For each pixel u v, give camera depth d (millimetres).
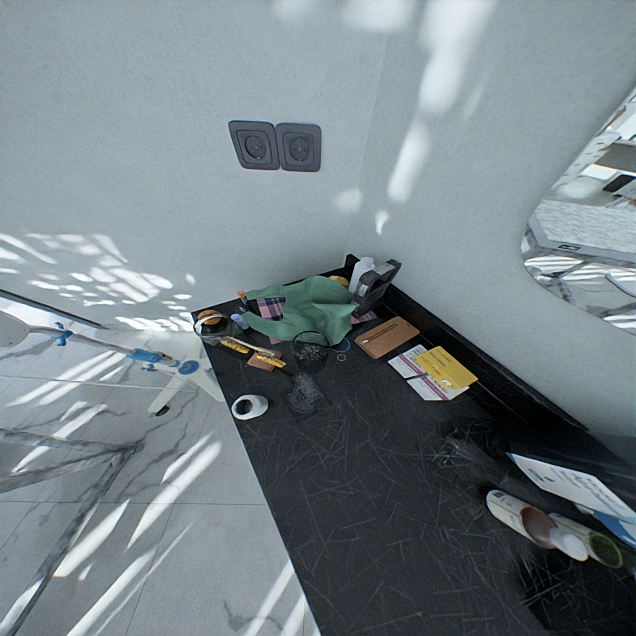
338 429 372
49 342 1328
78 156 401
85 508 773
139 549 779
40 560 753
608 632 244
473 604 253
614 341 243
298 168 406
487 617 247
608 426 298
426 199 336
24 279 838
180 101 323
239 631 673
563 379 314
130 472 923
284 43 268
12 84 309
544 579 268
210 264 717
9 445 971
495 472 340
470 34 207
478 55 210
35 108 335
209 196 475
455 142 264
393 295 520
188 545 790
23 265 746
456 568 271
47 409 1076
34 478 596
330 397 408
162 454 970
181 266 731
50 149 390
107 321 1293
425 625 242
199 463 954
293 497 310
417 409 399
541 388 351
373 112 330
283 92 311
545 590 262
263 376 431
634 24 145
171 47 273
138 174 431
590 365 276
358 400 406
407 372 413
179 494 882
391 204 398
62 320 1443
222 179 437
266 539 807
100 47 275
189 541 796
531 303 293
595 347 261
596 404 295
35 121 351
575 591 263
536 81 190
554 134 198
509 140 224
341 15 248
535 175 223
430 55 239
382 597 254
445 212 322
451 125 258
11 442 978
